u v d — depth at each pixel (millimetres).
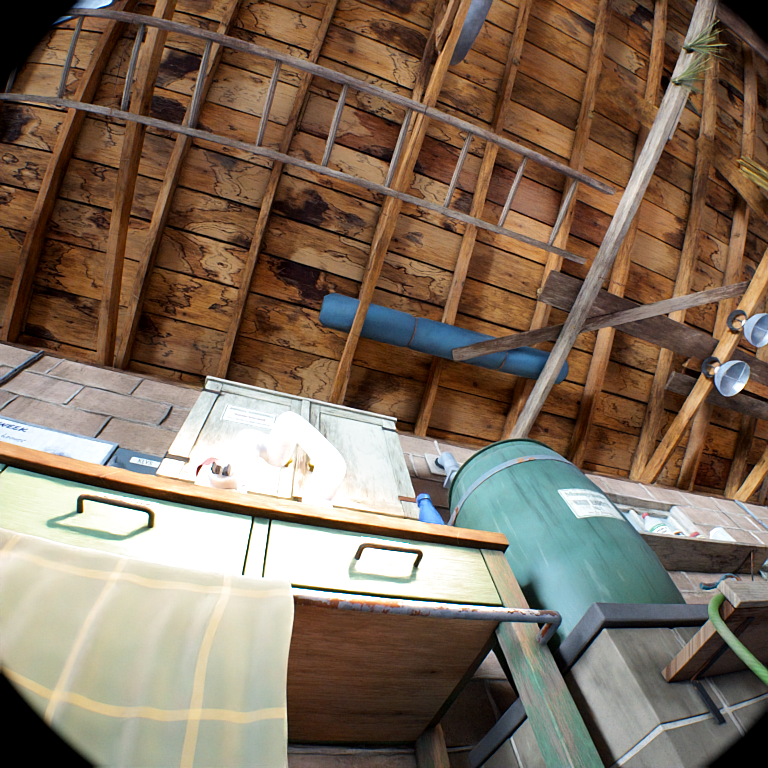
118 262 1950
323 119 2537
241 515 799
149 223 2329
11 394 1624
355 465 1577
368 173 2638
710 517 2855
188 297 2414
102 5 1554
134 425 1759
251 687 448
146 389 2035
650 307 2596
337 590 720
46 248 2185
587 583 971
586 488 1274
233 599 543
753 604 601
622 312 2578
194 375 2475
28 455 703
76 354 2272
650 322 2649
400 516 1390
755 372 2981
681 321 3213
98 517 672
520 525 1178
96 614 453
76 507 671
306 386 2627
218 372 2368
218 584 556
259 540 763
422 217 2747
